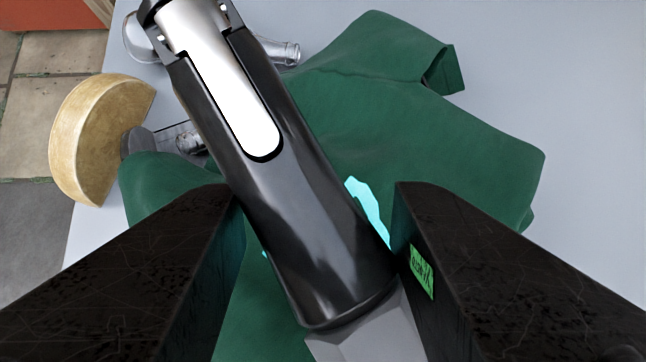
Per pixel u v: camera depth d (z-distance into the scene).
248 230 0.215
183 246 0.078
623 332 0.057
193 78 0.095
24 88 1.293
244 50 0.098
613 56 0.372
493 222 0.088
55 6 1.215
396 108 0.280
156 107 0.365
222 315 0.089
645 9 0.388
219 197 0.101
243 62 0.096
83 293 0.065
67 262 0.321
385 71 0.296
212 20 0.094
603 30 0.382
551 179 0.335
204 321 0.075
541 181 0.334
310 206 0.095
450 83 0.362
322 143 0.277
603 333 0.056
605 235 0.319
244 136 0.090
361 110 0.291
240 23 0.104
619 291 0.305
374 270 0.095
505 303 0.062
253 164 0.095
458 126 0.266
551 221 0.323
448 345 0.067
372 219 0.240
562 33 0.381
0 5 1.207
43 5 1.210
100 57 1.324
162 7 0.096
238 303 0.192
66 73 1.311
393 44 0.300
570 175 0.336
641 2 0.391
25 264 1.109
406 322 0.094
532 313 0.060
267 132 0.091
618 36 0.379
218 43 0.093
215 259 0.084
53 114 1.260
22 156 1.215
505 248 0.078
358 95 0.290
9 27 1.310
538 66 0.370
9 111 1.267
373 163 0.251
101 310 0.061
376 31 0.316
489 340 0.055
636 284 0.306
